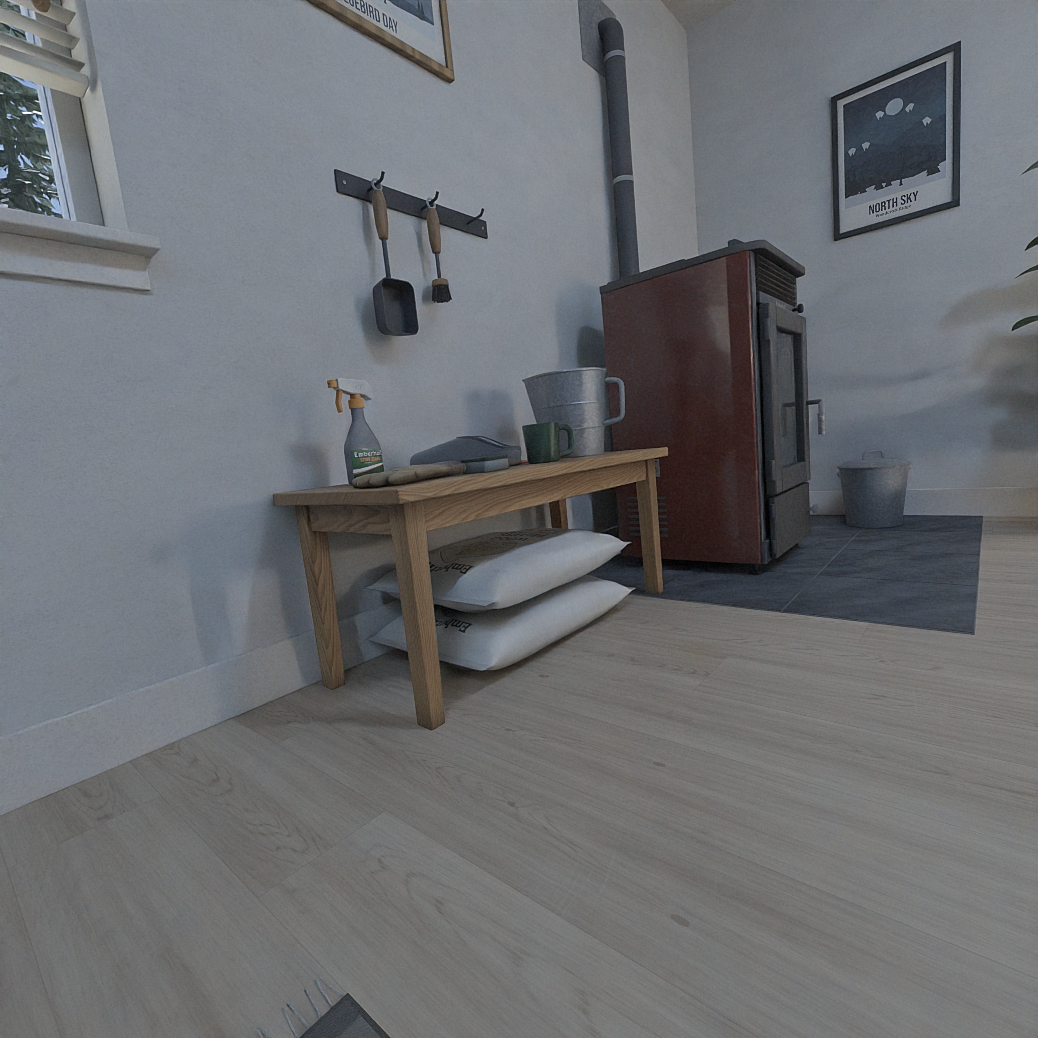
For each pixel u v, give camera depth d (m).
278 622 1.189
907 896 0.549
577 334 2.031
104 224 1.050
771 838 0.643
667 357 1.773
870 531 2.186
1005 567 1.568
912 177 2.239
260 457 1.155
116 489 0.966
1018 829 0.619
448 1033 0.464
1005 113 2.045
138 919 0.619
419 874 0.643
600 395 1.508
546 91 1.873
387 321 1.356
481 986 0.501
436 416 1.520
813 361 2.592
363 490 0.935
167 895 0.650
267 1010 0.499
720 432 1.703
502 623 1.188
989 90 2.062
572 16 1.982
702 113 2.722
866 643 1.153
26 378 0.874
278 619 1.189
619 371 1.893
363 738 0.971
